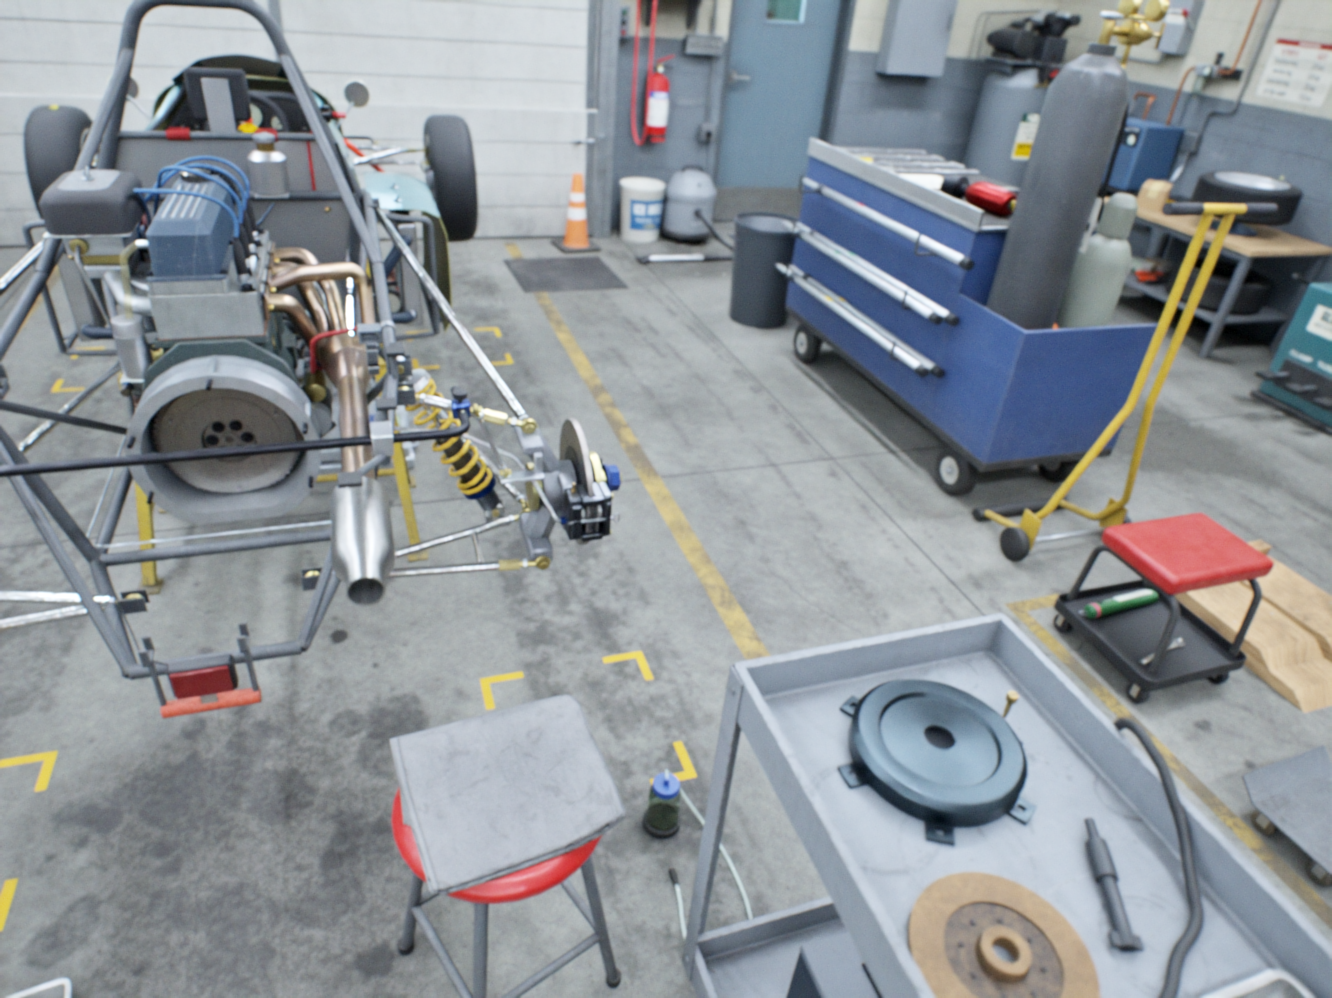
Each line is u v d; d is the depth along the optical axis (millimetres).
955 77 6233
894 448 3507
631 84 5534
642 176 5876
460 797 1300
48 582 2400
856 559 2815
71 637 2226
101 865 1698
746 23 5687
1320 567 2998
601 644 2370
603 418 3526
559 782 1310
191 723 2020
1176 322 5237
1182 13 5107
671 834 1859
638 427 3483
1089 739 1064
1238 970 843
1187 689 2401
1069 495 3292
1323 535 3189
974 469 3100
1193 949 859
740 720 1076
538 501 1642
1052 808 998
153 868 1703
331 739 2015
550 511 1614
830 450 3447
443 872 1205
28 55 4337
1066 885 912
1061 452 3061
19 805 1796
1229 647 2418
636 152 5776
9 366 3503
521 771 1325
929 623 2562
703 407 3689
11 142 4464
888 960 787
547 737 1349
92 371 3523
